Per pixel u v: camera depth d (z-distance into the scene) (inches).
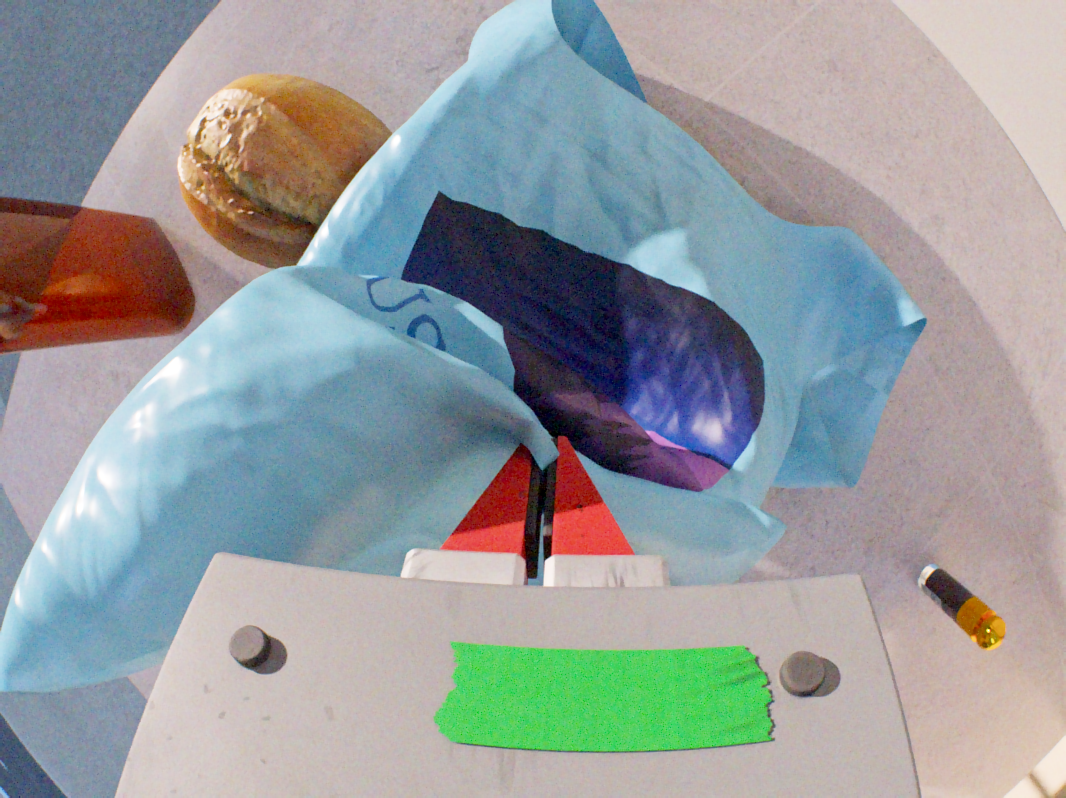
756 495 7.38
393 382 3.98
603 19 9.07
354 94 10.54
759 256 9.37
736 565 5.78
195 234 11.45
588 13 9.09
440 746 1.99
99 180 11.65
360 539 4.49
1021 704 10.54
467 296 8.35
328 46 10.42
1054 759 34.64
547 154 8.09
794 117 9.56
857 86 9.20
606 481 5.39
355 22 10.27
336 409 3.86
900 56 8.85
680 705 2.10
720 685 2.16
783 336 9.82
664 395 8.15
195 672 2.17
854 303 9.32
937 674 10.80
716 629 2.44
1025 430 9.67
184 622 2.42
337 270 5.64
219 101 7.98
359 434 3.97
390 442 4.11
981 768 11.03
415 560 3.58
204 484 3.55
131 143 11.36
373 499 4.28
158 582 3.31
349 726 2.05
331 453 3.90
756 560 6.06
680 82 9.76
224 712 2.01
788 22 9.17
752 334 8.19
